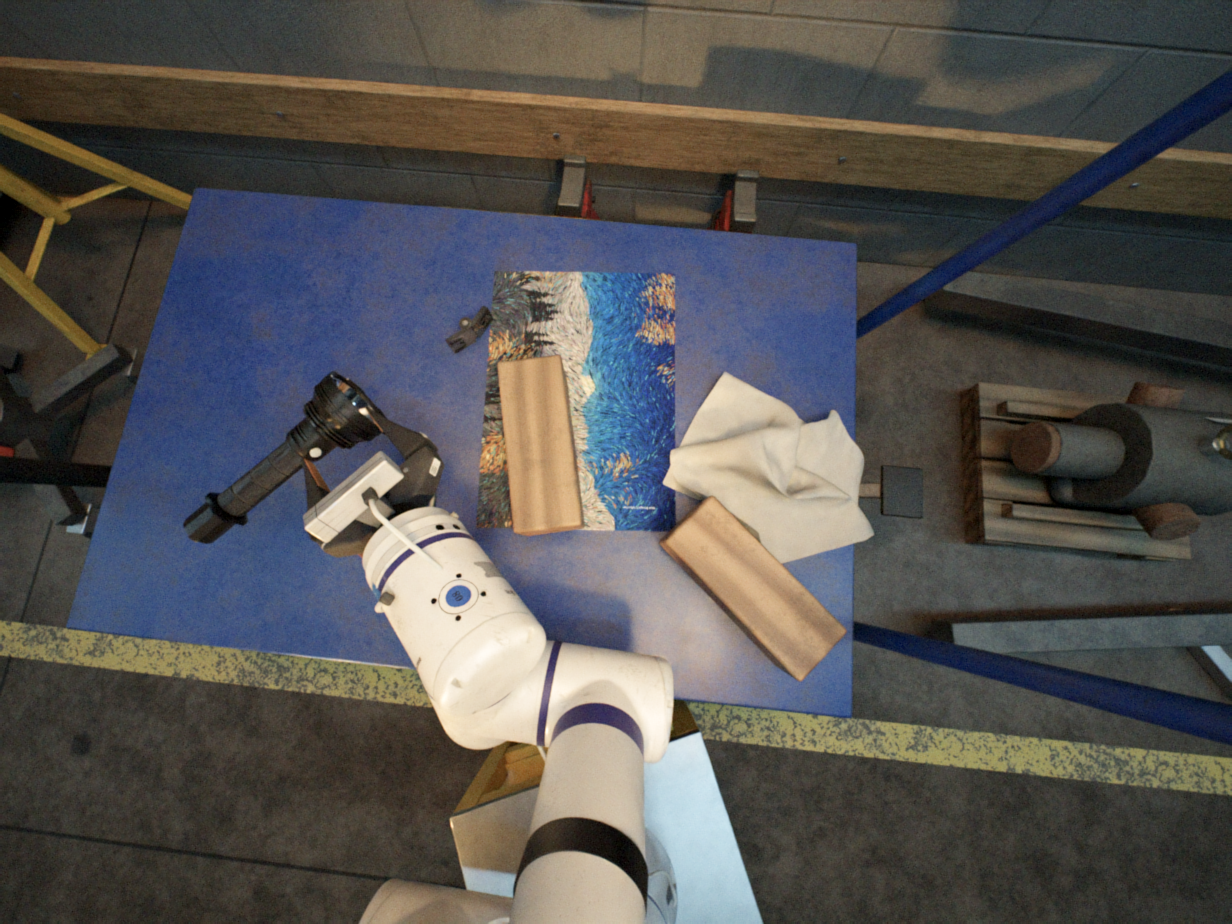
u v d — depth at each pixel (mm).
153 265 1393
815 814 1118
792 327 784
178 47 945
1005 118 916
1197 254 1206
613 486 738
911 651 650
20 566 1237
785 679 686
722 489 731
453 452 750
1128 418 995
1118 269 1291
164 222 1418
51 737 1161
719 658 692
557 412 666
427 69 941
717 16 798
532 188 1228
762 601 618
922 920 1076
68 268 1393
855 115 944
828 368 771
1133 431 983
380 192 1299
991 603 1201
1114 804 1116
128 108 1071
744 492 732
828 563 715
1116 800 1117
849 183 1075
